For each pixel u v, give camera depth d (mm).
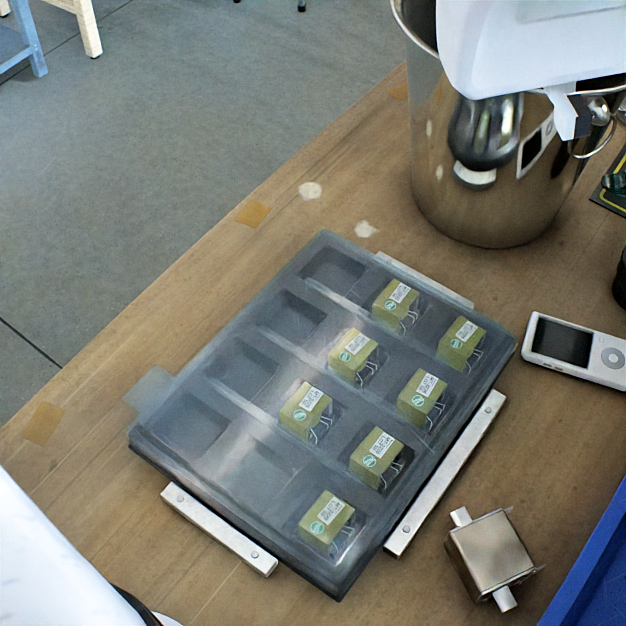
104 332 616
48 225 1754
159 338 614
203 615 484
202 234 1743
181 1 2358
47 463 545
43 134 1953
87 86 2079
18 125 1977
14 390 1485
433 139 592
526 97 499
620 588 496
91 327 1582
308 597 494
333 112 2014
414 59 550
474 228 652
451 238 685
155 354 605
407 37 551
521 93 497
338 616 487
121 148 1917
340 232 686
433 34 636
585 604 488
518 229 648
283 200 708
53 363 1526
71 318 1595
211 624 481
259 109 2016
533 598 495
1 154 1906
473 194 612
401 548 504
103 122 1981
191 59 2156
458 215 647
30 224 1756
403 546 504
